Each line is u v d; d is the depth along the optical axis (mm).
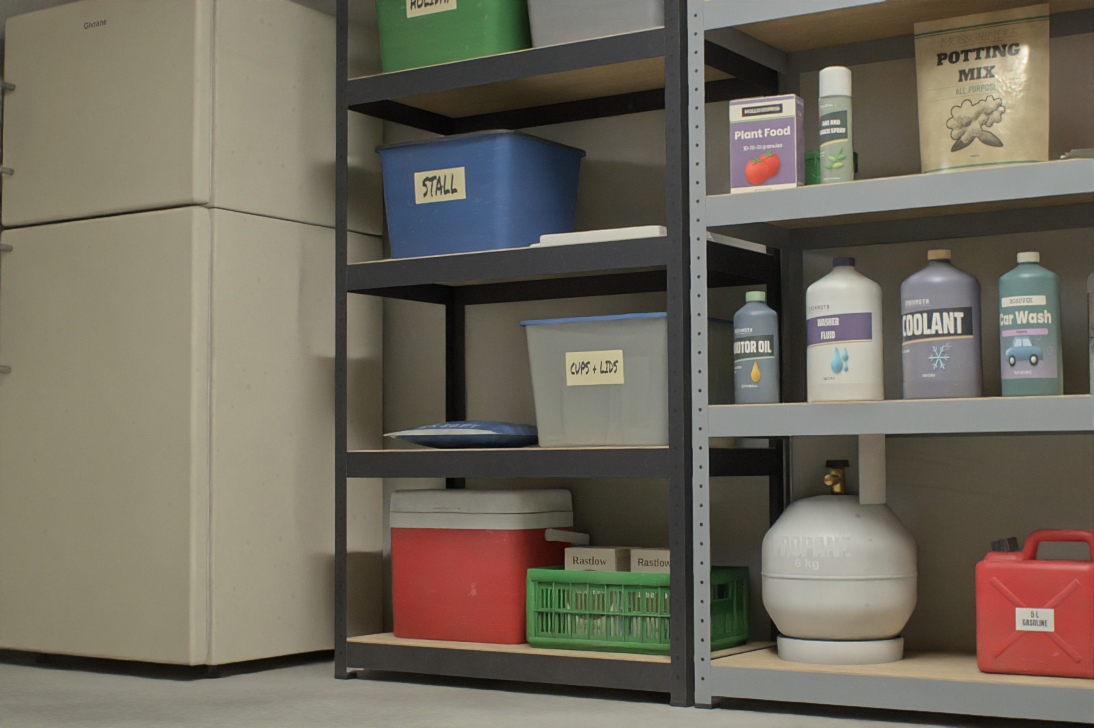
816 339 3329
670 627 3406
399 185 3920
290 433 4088
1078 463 3434
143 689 3692
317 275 4192
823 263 3765
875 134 3711
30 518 4106
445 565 3837
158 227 3911
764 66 3793
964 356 3185
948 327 3184
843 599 3292
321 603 4158
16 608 4120
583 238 3650
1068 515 3440
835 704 3206
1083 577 3056
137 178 3957
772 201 3329
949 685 3086
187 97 3879
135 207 3960
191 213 3854
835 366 3297
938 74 3294
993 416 3065
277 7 4105
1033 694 3000
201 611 3817
